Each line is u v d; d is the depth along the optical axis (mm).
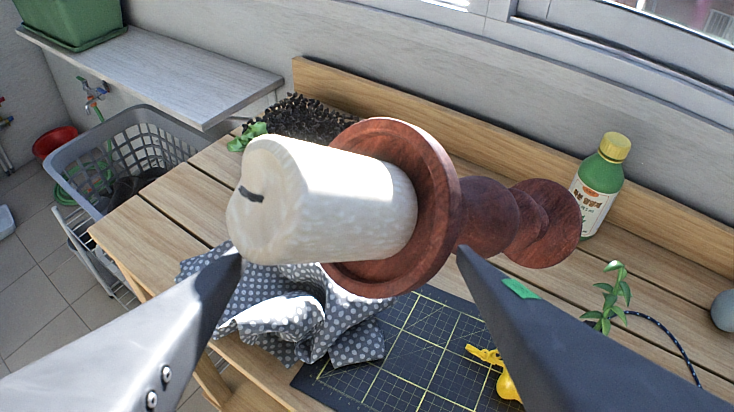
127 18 1067
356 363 407
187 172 612
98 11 933
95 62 898
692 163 475
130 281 573
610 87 491
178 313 95
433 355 415
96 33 961
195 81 819
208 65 872
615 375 73
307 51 759
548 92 546
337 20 679
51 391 62
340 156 132
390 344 423
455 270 498
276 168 116
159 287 463
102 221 533
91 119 1760
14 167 1806
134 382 69
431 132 660
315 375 396
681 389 66
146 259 491
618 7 474
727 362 398
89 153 1025
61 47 978
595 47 498
